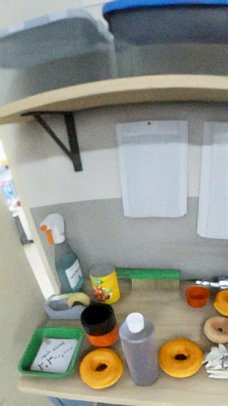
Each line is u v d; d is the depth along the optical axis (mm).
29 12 218
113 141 455
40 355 555
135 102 378
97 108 392
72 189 549
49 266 755
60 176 519
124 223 630
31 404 780
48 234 547
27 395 755
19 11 214
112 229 646
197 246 676
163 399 491
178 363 508
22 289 669
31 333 748
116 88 238
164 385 513
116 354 530
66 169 505
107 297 673
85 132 435
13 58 253
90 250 703
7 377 649
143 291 731
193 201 571
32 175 510
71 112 388
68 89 233
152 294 721
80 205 587
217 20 202
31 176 512
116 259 727
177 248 686
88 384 492
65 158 482
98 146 464
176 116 408
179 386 511
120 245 687
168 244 678
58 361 543
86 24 187
